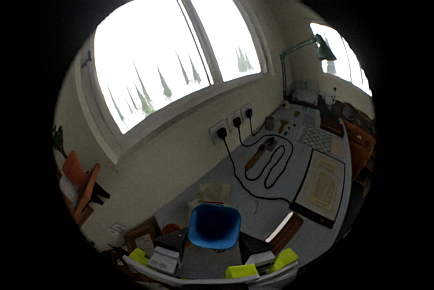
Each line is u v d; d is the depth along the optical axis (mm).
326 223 92
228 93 401
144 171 290
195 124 367
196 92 384
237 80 526
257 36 462
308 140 403
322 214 131
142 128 299
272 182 335
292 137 469
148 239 250
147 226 302
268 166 398
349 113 269
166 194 371
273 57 572
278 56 626
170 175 361
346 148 217
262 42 498
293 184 288
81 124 104
